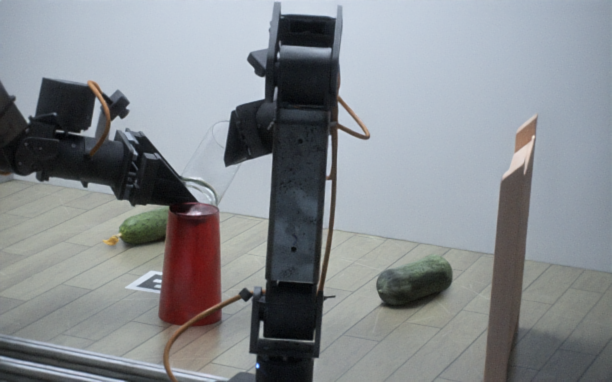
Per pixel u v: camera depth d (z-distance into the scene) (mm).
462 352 2234
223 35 2784
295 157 1885
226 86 2801
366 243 2712
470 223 2692
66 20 2888
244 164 2819
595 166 2597
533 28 2588
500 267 2018
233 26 2774
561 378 2158
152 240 2649
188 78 2824
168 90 2843
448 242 2713
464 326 2338
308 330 1891
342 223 2775
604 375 2177
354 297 2438
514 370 2178
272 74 1864
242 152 2319
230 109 2807
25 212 2786
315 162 1885
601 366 2209
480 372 2164
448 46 2644
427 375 2144
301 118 1874
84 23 2876
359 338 2267
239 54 2781
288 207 1894
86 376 2024
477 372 2164
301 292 1894
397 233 2742
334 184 1937
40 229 2694
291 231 1893
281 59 1867
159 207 2859
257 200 2824
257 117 2262
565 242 2640
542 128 2615
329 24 1916
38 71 2929
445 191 2696
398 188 2725
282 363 1895
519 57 2605
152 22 2828
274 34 1893
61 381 2027
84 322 2272
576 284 2555
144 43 2841
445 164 2687
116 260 2553
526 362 2209
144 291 2415
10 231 2674
